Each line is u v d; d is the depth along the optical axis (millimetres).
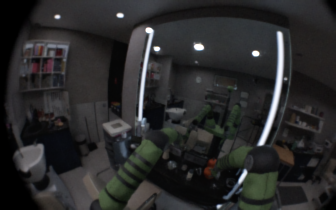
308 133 1161
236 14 623
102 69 1764
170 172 823
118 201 190
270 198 106
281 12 374
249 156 206
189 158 949
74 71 1200
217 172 558
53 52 607
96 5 550
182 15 859
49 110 798
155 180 1056
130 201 632
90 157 1404
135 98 1293
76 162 987
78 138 1299
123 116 1497
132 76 1286
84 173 993
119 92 4091
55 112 923
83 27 925
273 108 586
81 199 534
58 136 735
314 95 1048
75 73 1230
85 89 1511
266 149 181
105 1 542
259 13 517
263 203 105
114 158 1255
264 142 631
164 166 888
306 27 292
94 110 1781
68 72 1087
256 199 122
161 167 867
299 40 524
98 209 137
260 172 158
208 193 617
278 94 556
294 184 916
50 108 818
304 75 1169
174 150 1020
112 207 163
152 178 1109
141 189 817
